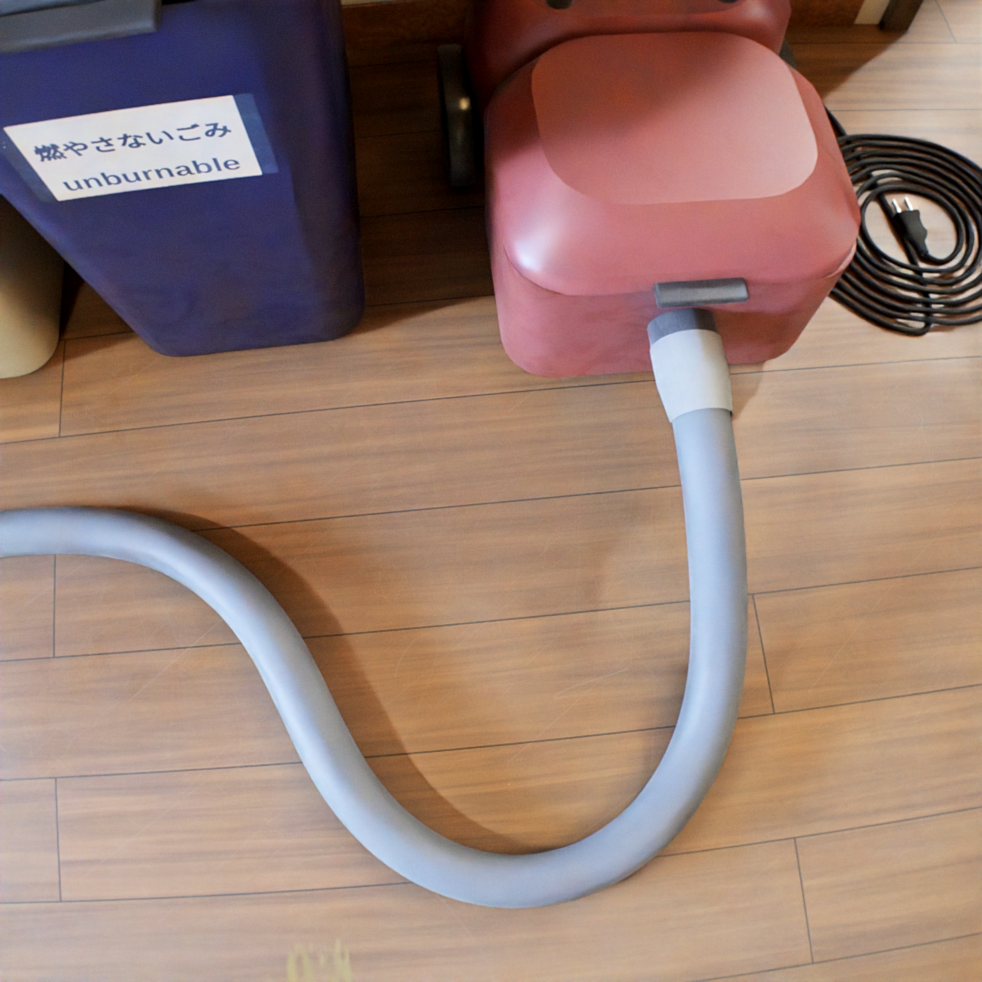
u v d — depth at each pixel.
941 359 0.793
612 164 0.596
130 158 0.511
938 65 0.904
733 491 0.629
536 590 0.731
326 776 0.650
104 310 0.814
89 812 0.678
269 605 0.694
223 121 0.489
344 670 0.712
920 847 0.664
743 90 0.617
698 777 0.646
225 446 0.771
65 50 0.417
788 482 0.757
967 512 0.748
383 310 0.810
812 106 0.626
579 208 0.589
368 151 0.866
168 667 0.714
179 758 0.691
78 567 0.739
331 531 0.747
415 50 0.908
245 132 0.502
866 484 0.756
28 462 0.769
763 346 0.723
